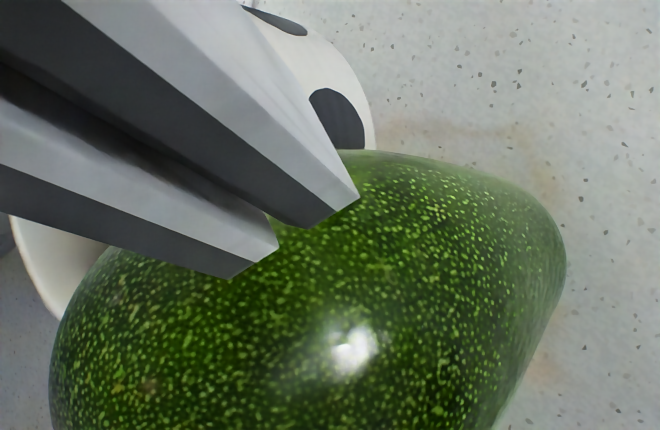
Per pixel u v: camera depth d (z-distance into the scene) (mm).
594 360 158
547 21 159
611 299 155
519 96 165
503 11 166
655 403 150
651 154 147
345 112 177
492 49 169
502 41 167
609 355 156
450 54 176
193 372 83
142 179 52
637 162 149
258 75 57
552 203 162
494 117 170
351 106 181
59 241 195
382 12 189
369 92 194
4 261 348
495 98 169
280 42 169
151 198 53
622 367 154
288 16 211
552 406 166
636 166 149
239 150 54
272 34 169
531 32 162
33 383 338
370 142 186
